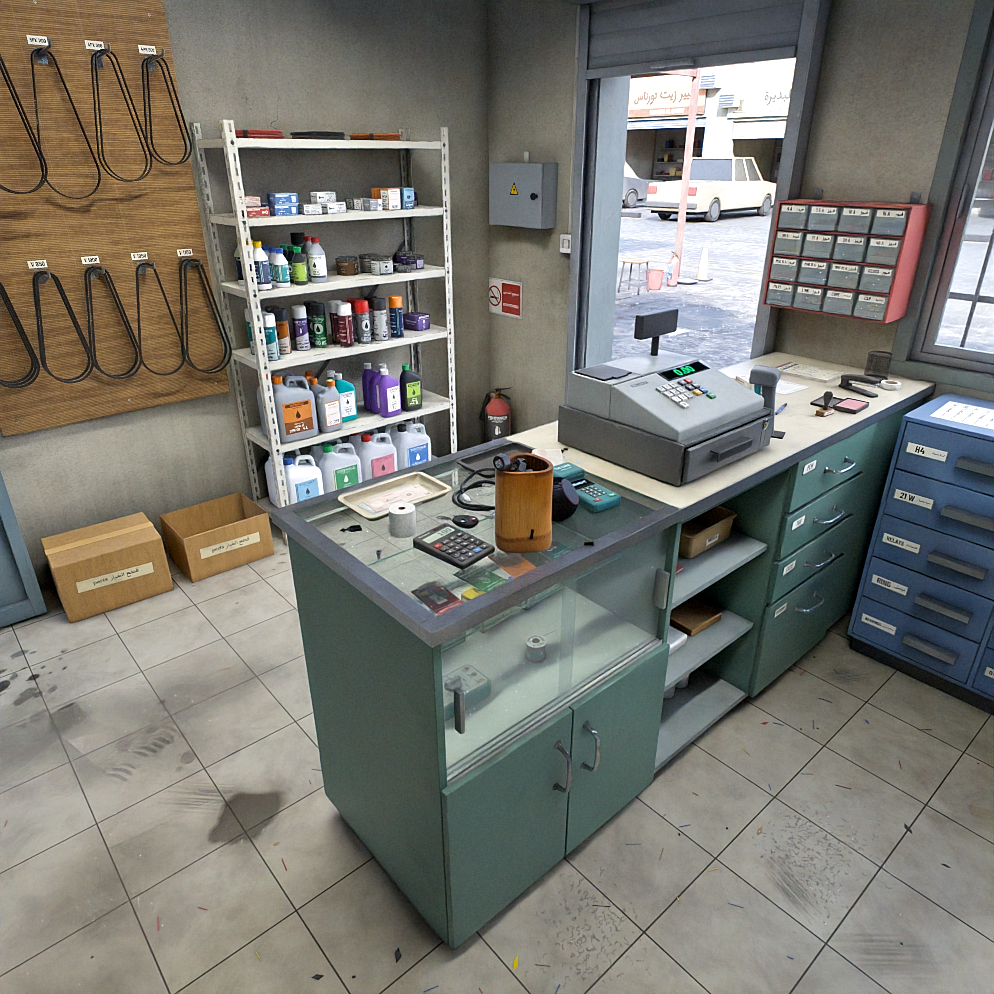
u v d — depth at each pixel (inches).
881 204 92.01
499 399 162.56
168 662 102.41
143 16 102.39
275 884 71.05
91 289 106.47
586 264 138.68
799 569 87.30
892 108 92.90
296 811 78.99
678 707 88.77
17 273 102.41
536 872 67.59
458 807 55.51
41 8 94.77
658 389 70.93
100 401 115.15
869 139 95.93
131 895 70.01
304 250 121.49
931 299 96.89
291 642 106.59
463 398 168.13
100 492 120.91
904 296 96.11
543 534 56.01
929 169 91.75
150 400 120.22
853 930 66.71
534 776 61.59
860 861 73.24
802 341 110.93
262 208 110.51
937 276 95.56
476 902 62.03
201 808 79.38
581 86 124.08
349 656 60.45
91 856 73.94
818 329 108.50
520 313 156.94
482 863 60.58
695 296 372.24
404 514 57.69
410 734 55.48
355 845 75.06
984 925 67.12
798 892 70.17
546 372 156.35
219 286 121.88
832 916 67.94
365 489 65.41
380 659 55.68
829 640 106.79
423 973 63.26
